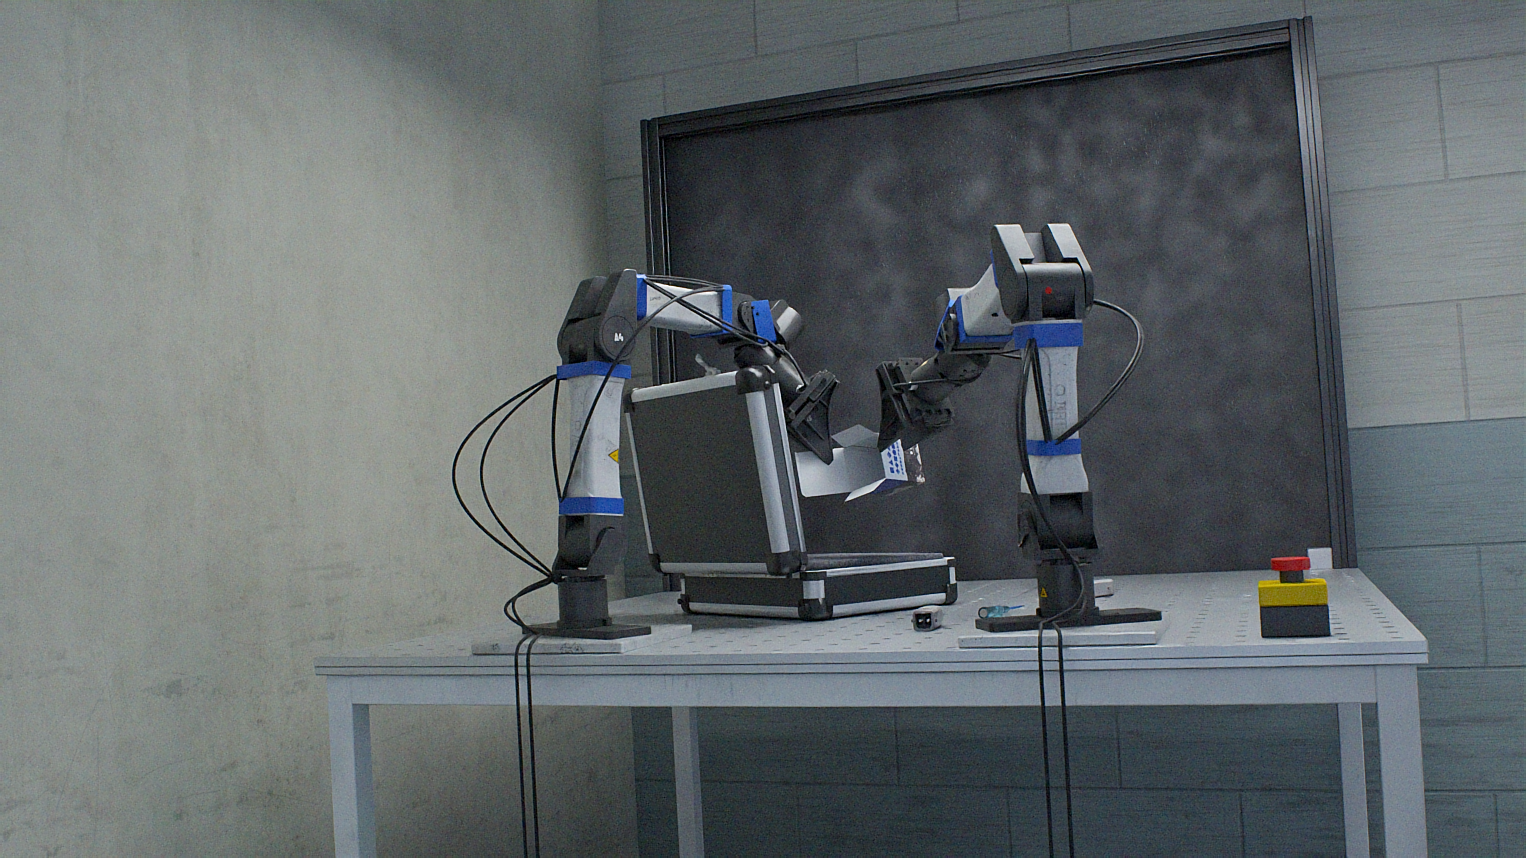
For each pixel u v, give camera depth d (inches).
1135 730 105.03
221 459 75.46
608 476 69.38
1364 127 100.55
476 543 99.10
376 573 87.85
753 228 109.89
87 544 66.29
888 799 111.79
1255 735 101.89
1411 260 99.12
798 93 116.65
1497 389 96.77
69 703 64.51
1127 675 55.42
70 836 63.88
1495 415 96.77
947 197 103.88
